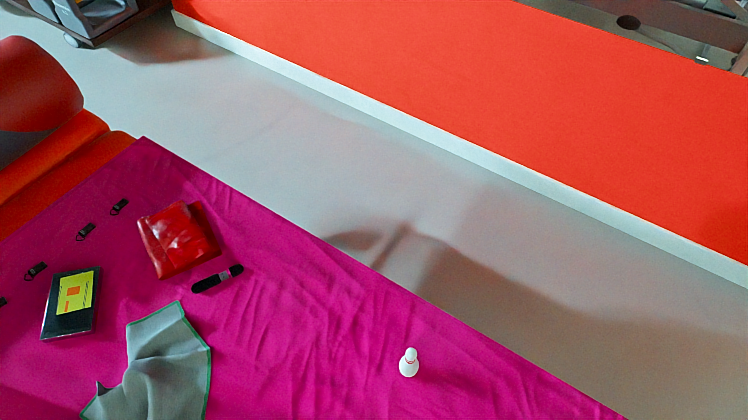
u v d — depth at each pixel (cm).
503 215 148.7
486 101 141.9
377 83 163.2
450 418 58.3
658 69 107.9
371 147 165.8
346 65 165.8
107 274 69.9
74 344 63.6
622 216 141.3
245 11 176.6
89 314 64.7
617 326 127.2
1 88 74.6
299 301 67.5
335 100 180.2
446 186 155.5
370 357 62.8
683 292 133.3
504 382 60.9
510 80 132.1
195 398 59.4
